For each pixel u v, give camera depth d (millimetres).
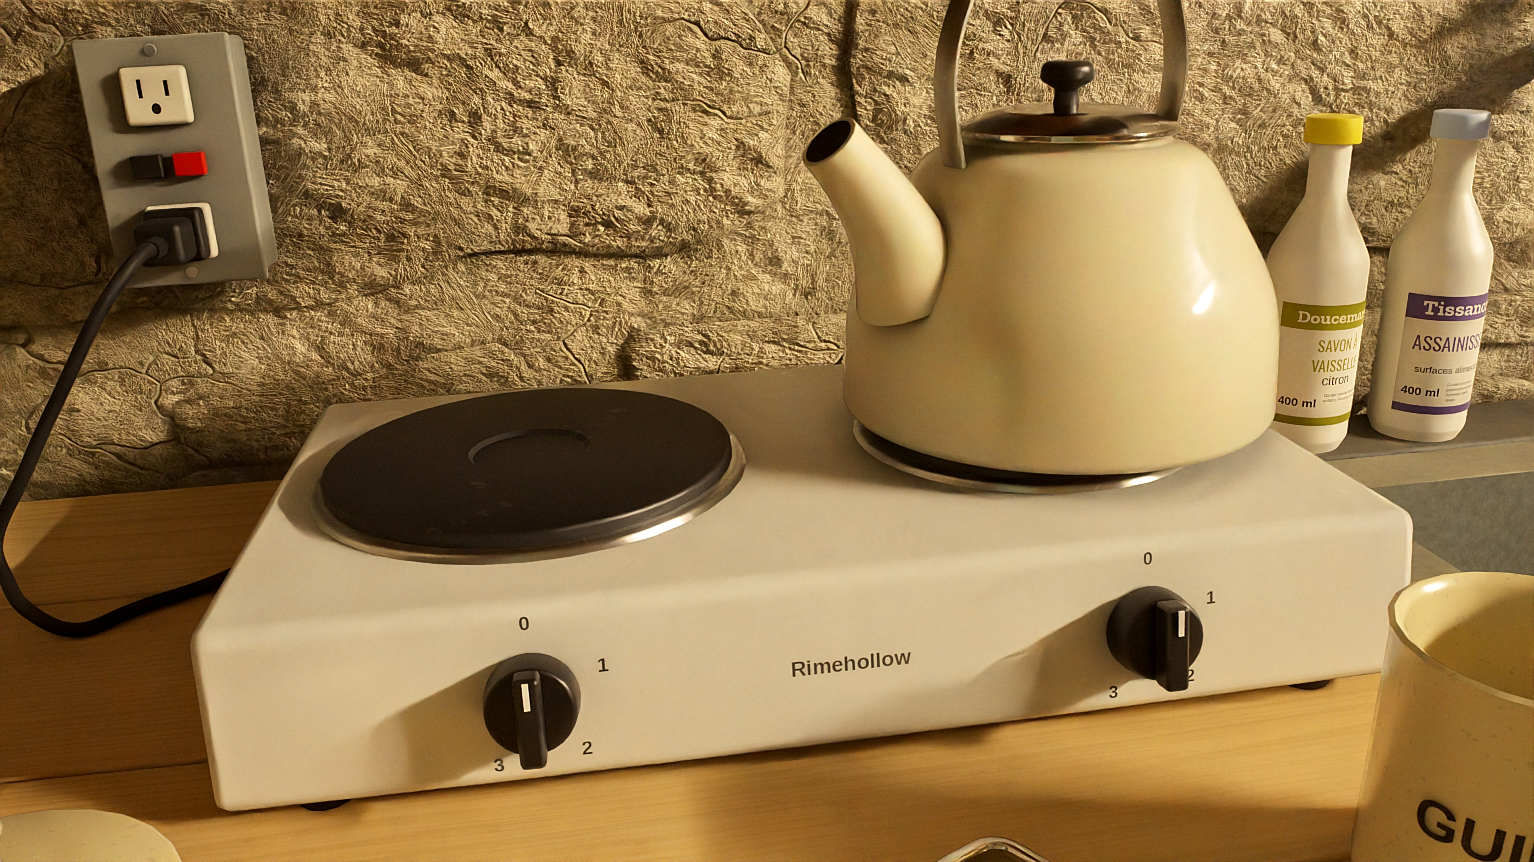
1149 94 751
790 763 448
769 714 434
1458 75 778
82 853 287
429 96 686
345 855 406
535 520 457
